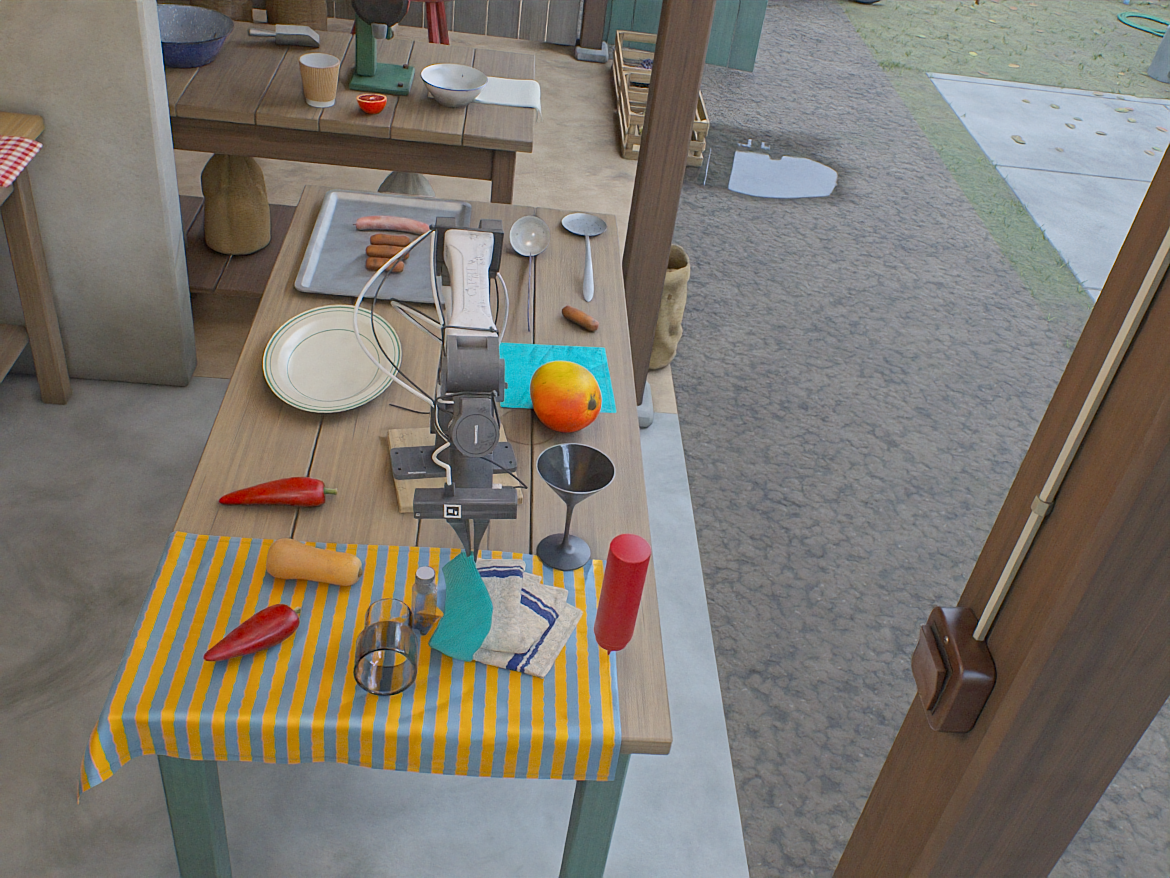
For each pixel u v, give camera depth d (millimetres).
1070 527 666
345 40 3307
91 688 2314
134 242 2852
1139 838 2364
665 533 2919
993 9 7397
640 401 3243
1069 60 6713
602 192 4462
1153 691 721
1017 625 721
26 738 2203
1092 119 5927
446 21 5530
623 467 1902
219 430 1840
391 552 1671
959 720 764
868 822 952
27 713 2248
